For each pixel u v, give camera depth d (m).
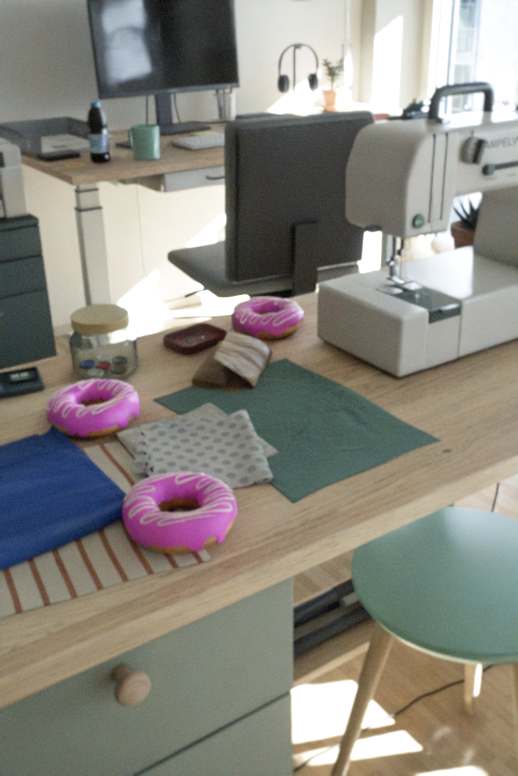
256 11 3.157
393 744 1.430
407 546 1.198
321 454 0.868
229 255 2.184
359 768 1.387
